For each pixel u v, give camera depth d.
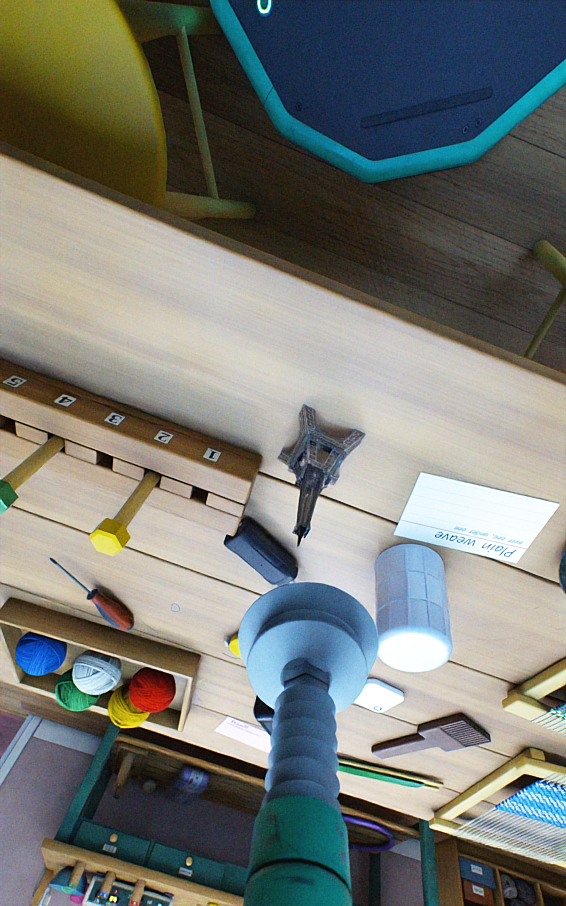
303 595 0.131
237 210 0.814
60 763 2.781
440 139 0.602
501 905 2.724
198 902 1.984
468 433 0.358
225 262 0.311
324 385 0.355
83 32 0.449
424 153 0.614
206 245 0.306
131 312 0.346
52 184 0.301
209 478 0.382
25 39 0.461
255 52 0.584
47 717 2.900
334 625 0.121
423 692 0.609
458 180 0.810
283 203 0.880
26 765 2.722
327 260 0.929
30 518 0.528
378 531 0.441
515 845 0.835
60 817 2.593
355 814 2.370
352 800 2.845
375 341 0.326
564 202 0.804
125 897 1.925
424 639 0.370
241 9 0.563
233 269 0.313
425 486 0.396
